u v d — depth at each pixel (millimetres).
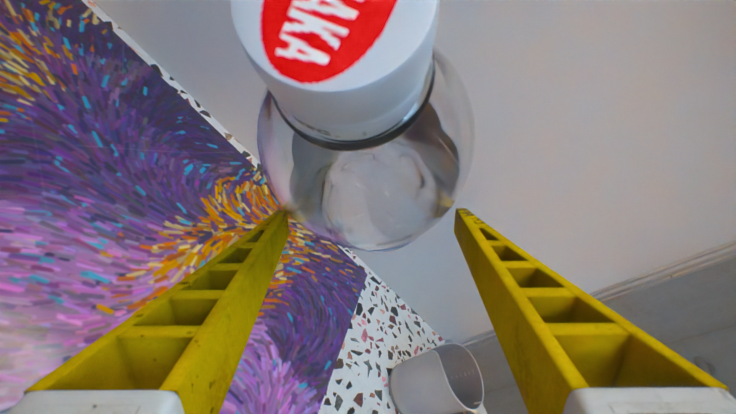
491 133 646
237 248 112
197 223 615
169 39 694
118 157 573
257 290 105
